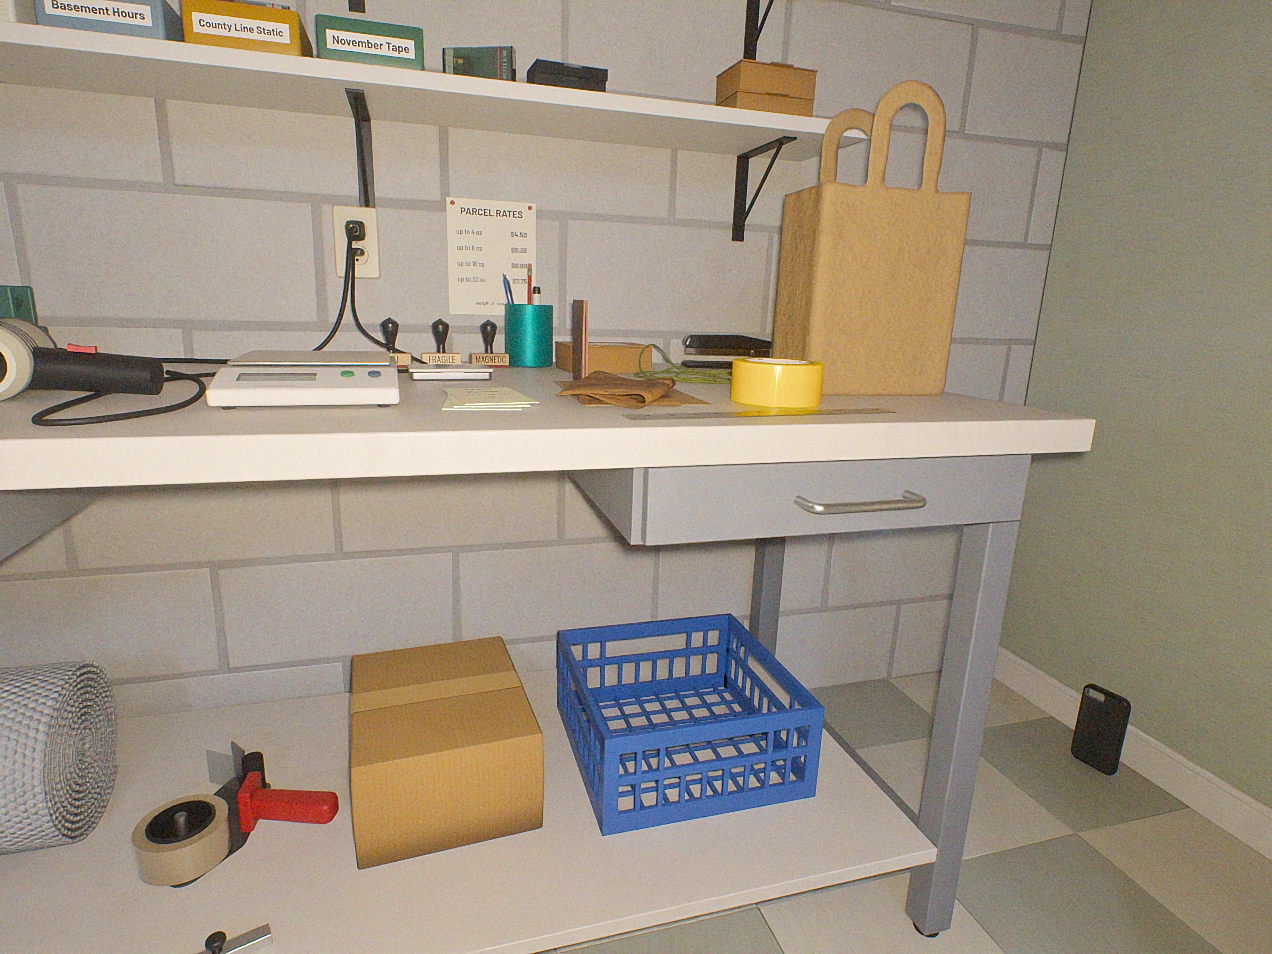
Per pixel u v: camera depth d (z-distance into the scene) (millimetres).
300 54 931
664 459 664
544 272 1268
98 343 1102
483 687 1051
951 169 1447
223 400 660
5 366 651
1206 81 1246
